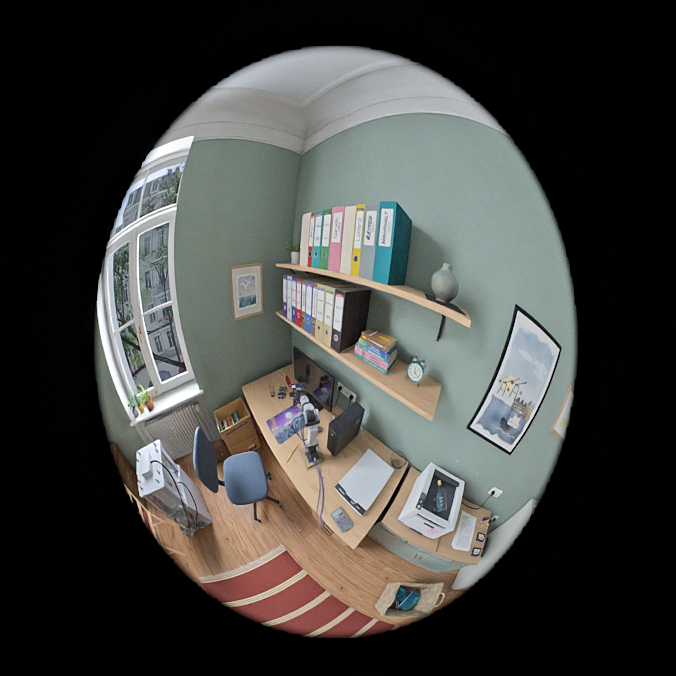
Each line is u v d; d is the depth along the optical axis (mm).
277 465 1533
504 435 429
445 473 694
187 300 875
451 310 458
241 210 982
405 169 588
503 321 439
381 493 826
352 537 572
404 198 671
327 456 1066
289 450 1058
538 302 220
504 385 452
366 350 887
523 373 342
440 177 468
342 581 516
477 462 586
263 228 1220
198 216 695
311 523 1044
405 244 666
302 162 1126
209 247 894
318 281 1107
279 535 860
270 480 1354
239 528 762
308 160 1066
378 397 1164
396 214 519
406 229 630
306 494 798
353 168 814
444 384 766
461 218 482
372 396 1207
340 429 965
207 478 576
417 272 762
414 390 728
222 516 776
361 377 1250
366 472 930
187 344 965
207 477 581
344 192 936
